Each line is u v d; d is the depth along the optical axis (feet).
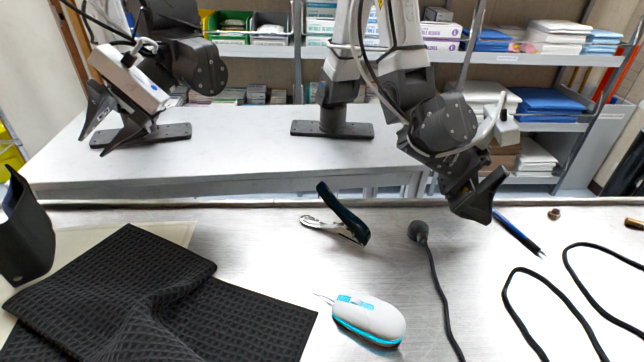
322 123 2.570
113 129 2.470
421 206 2.110
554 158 7.222
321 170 2.222
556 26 5.543
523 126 6.408
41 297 1.415
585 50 5.841
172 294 1.404
